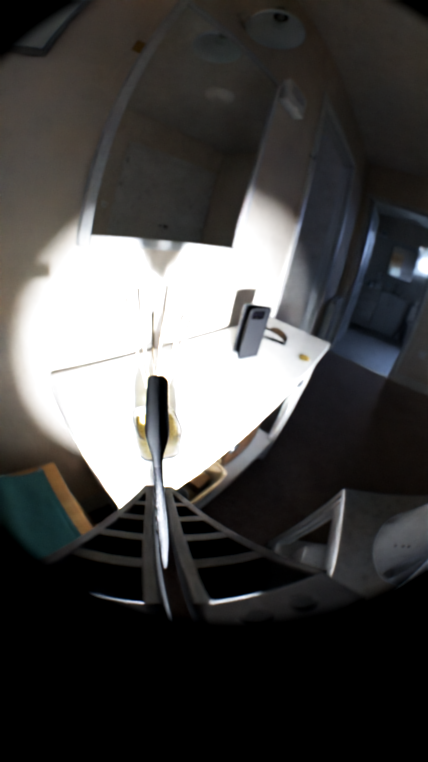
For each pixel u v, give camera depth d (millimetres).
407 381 2093
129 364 470
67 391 318
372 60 645
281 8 260
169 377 254
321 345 848
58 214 292
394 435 1292
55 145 232
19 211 230
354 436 1302
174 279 572
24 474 231
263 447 948
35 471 261
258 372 580
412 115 971
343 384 2023
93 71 200
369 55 613
